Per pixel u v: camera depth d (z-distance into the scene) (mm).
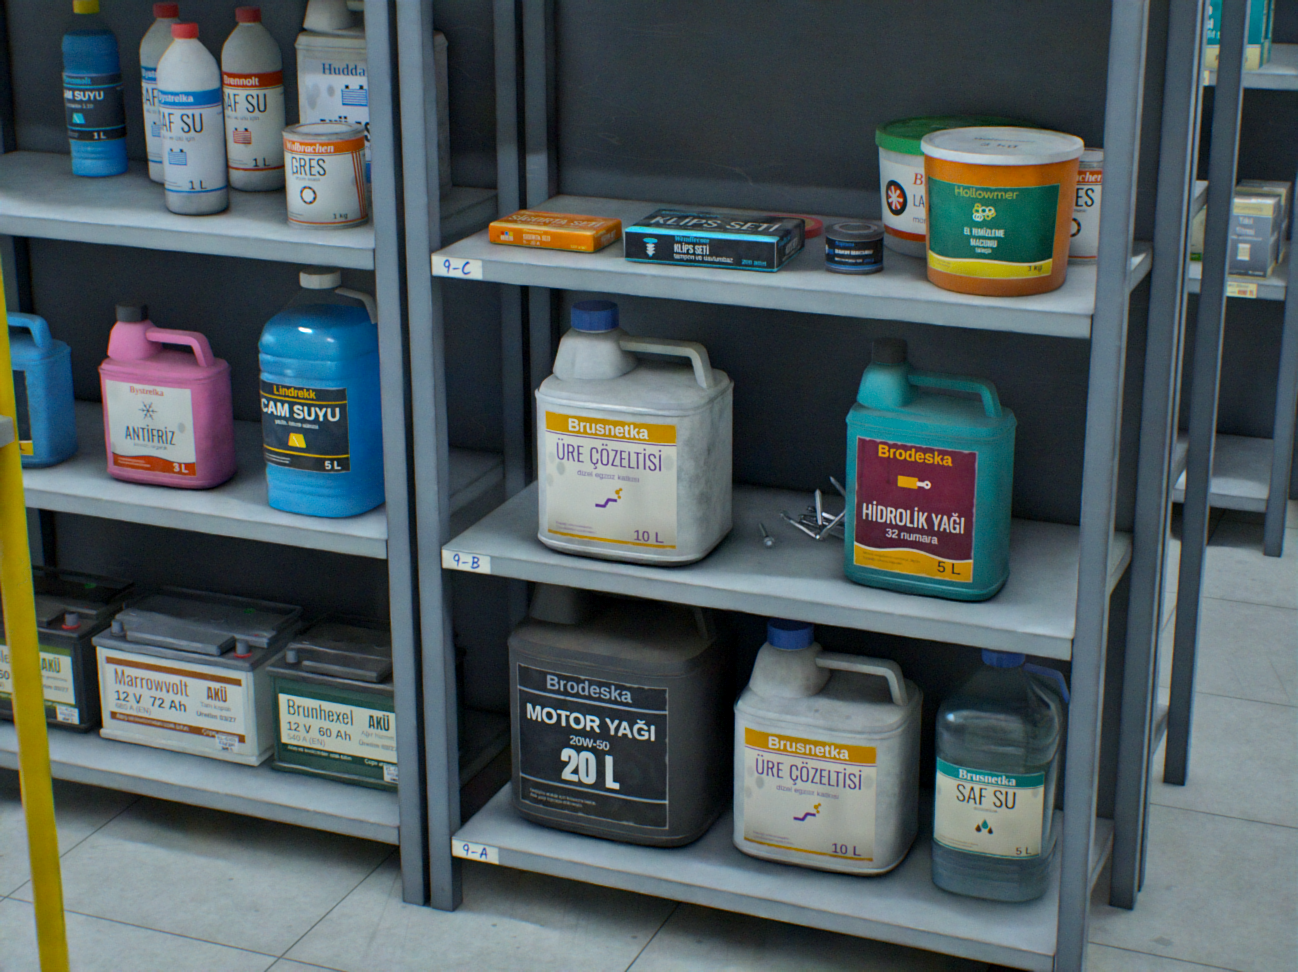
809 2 3054
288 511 3203
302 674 3333
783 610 2896
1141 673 3127
